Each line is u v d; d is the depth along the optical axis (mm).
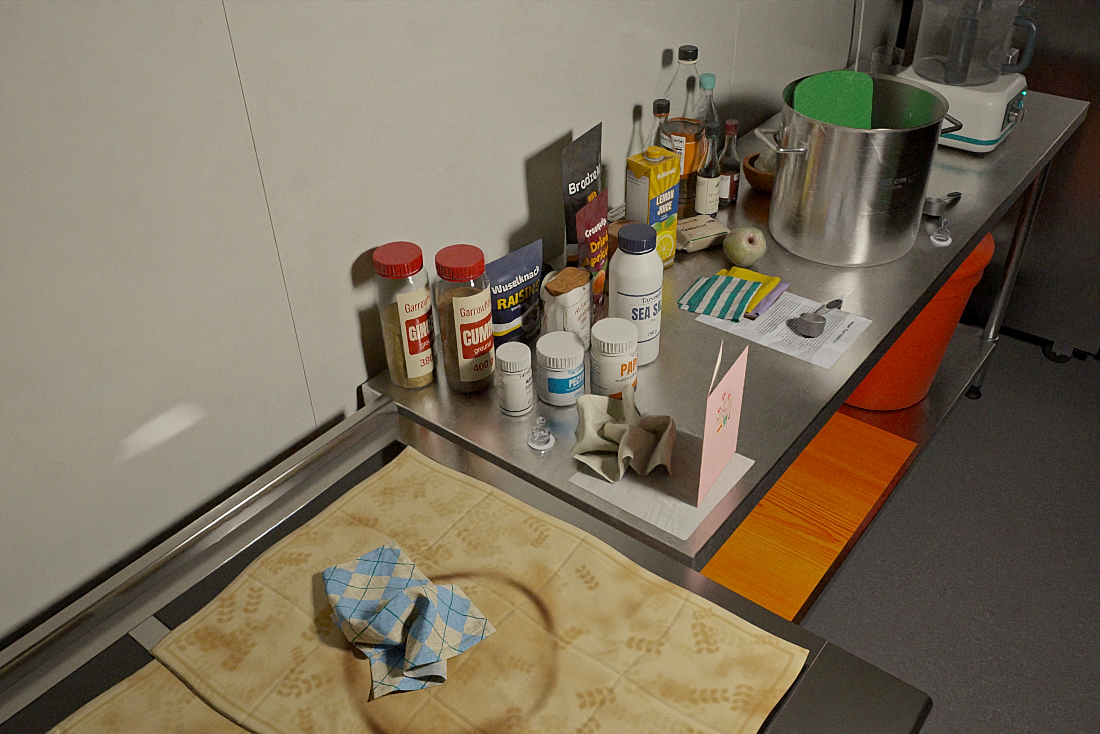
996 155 2070
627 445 1235
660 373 1451
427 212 1441
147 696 1004
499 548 1164
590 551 1156
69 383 1067
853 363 1461
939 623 2164
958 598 2221
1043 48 2491
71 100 957
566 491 1245
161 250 1100
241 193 1160
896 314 1569
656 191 1591
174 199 1090
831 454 2321
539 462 1292
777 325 1550
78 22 936
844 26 2465
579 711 979
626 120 1793
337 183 1277
